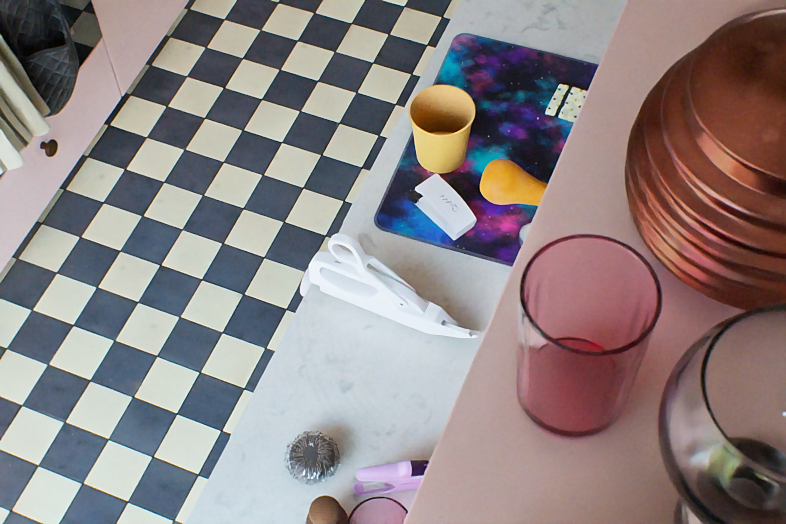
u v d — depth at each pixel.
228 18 3.291
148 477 2.567
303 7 3.304
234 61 3.204
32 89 2.468
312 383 1.660
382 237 1.788
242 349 2.728
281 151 3.034
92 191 2.984
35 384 2.698
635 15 0.845
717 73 0.652
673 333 0.706
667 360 0.697
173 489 2.550
